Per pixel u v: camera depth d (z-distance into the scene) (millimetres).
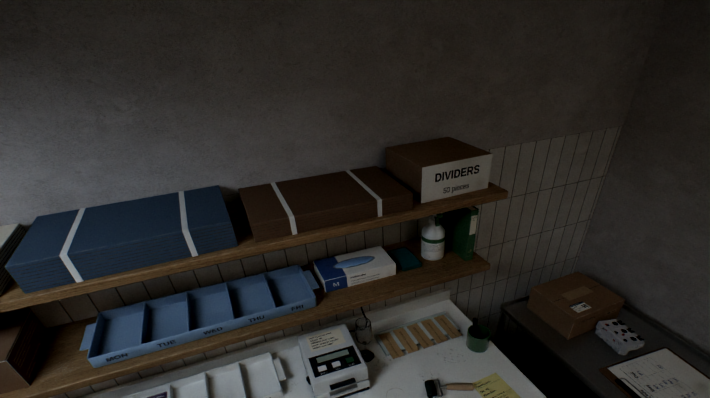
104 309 1145
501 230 1637
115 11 806
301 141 1103
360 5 976
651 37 1392
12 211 925
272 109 1027
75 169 928
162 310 1147
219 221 863
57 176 922
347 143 1160
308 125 1086
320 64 1013
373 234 1383
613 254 1787
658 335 1563
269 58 961
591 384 1353
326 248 1338
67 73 829
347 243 1360
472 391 1300
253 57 946
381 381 1349
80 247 785
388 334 1523
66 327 1104
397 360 1428
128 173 977
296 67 995
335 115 1101
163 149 978
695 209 1420
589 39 1294
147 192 1018
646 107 1479
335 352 1310
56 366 979
